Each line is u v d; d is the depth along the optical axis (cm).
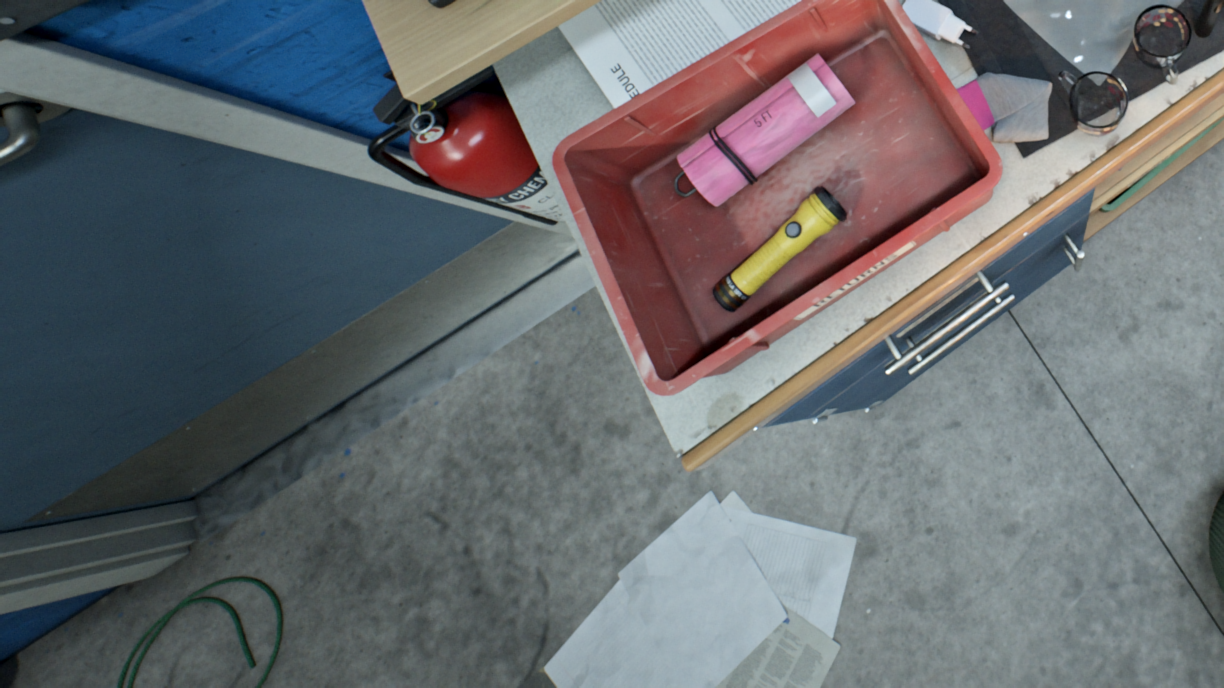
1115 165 82.5
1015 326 164.1
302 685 144.9
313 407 155.7
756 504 153.0
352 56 88.3
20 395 109.7
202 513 155.2
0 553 128.4
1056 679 141.5
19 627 141.4
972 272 80.5
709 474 155.2
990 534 150.1
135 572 146.8
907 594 146.9
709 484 154.5
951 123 81.0
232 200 104.0
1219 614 144.4
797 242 76.4
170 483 147.3
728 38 86.6
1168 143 126.1
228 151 97.7
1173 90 85.0
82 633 149.3
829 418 158.4
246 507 155.5
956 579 147.5
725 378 75.3
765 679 142.5
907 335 101.2
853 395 115.6
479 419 160.0
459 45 61.4
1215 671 141.3
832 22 81.3
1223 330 162.7
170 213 100.1
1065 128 83.3
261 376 138.0
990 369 161.1
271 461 158.1
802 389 75.0
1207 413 157.0
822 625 145.4
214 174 99.2
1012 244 81.9
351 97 92.6
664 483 154.8
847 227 80.0
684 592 147.8
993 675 141.9
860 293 78.0
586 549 151.0
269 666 145.7
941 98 77.2
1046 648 143.2
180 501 154.4
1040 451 155.2
